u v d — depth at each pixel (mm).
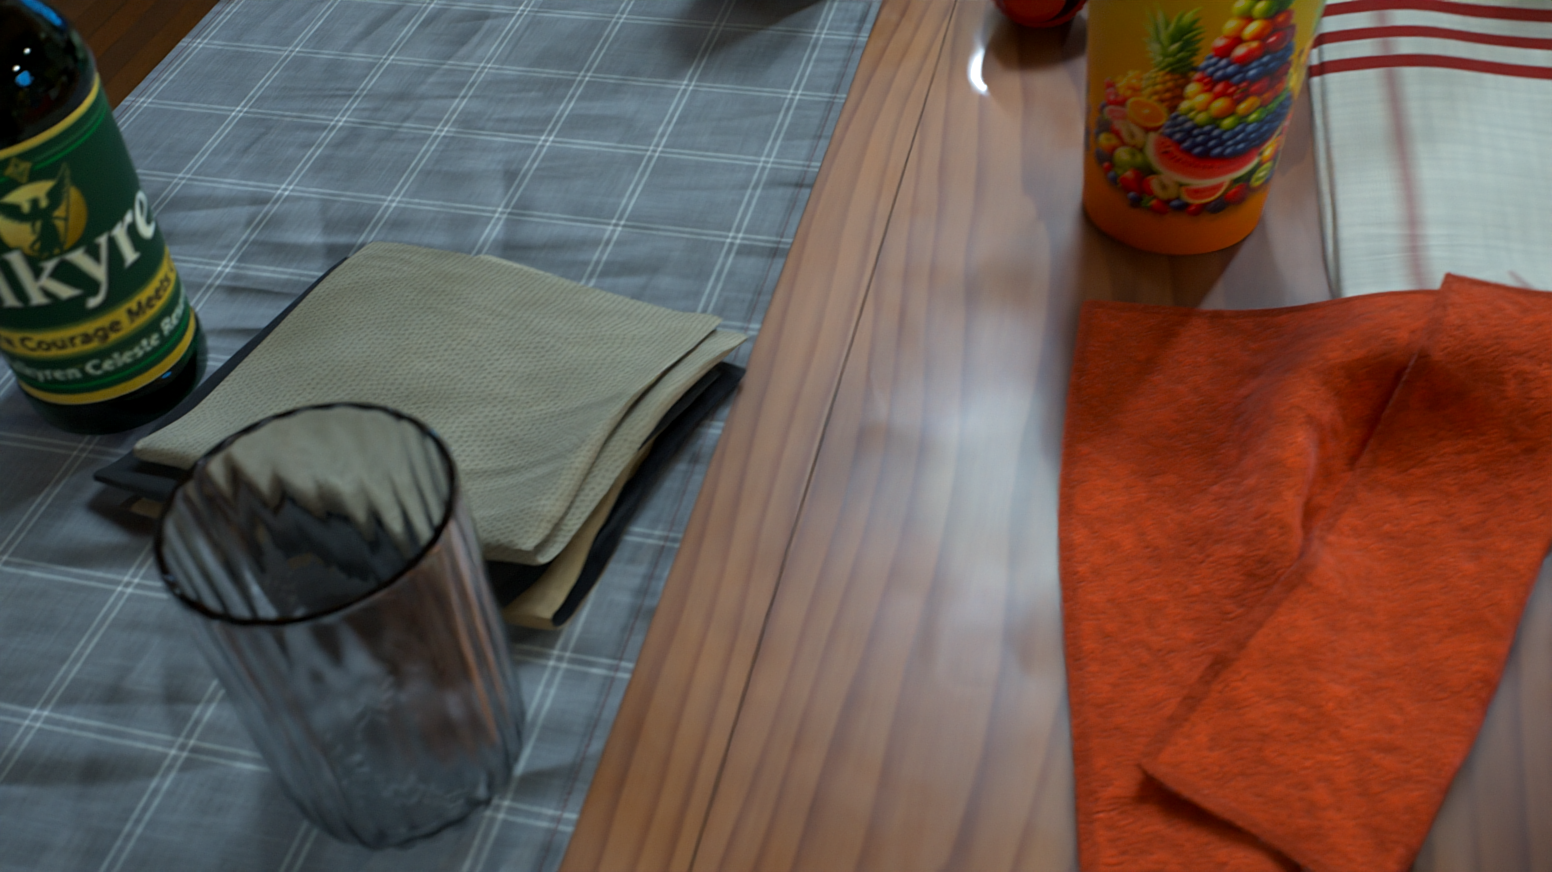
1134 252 526
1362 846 347
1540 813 365
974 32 635
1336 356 441
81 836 382
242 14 679
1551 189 525
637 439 444
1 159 410
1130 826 363
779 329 507
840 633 416
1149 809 364
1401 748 368
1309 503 433
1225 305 503
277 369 491
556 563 427
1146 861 356
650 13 659
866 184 563
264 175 587
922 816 374
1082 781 376
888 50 629
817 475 459
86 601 438
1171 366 480
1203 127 481
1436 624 399
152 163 598
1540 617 406
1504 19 605
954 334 501
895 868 365
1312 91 588
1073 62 614
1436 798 358
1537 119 555
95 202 436
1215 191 501
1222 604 407
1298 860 345
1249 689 378
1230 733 371
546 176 576
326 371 484
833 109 597
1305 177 551
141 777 394
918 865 365
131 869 375
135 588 440
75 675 419
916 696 400
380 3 679
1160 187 503
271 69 643
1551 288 469
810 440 469
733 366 489
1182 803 364
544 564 425
